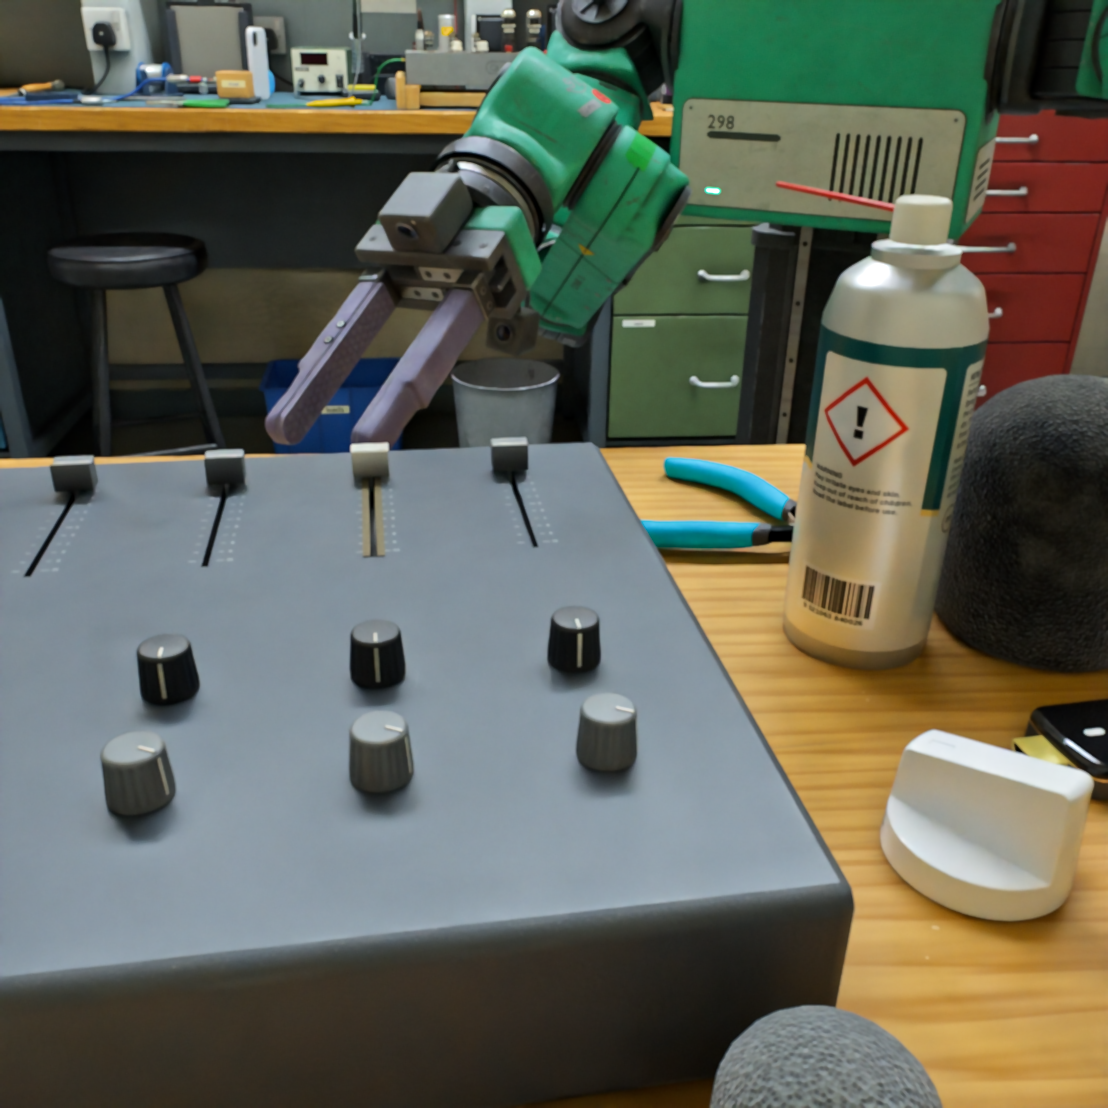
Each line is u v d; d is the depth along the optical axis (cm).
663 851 21.0
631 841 21.3
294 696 25.6
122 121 213.3
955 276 32.5
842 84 83.3
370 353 313.8
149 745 21.8
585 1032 20.5
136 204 282.9
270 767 23.2
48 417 267.8
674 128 90.3
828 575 36.5
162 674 24.9
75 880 20.1
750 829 21.6
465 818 21.8
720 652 38.3
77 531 33.7
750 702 35.5
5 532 33.5
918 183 83.6
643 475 53.4
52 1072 18.6
